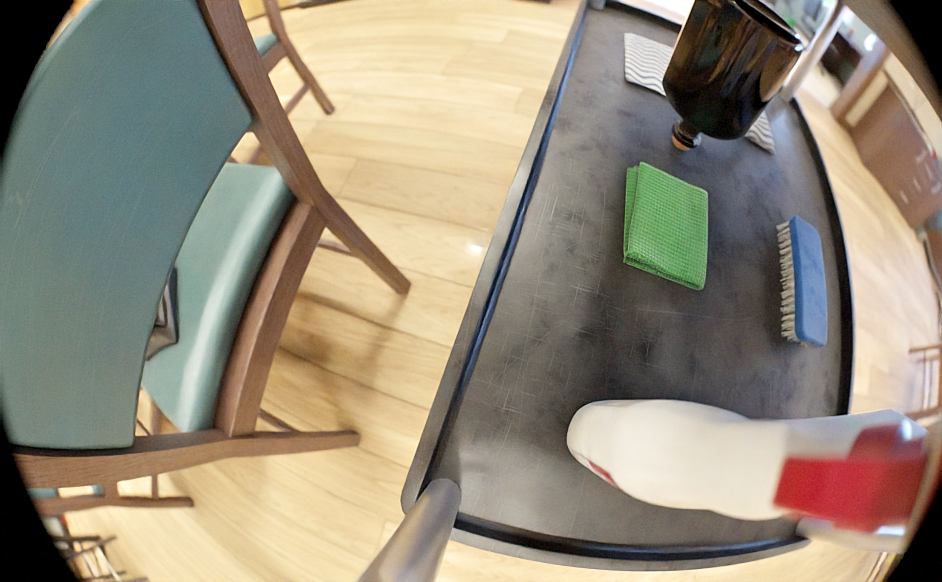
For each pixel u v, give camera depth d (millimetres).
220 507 624
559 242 283
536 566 604
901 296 743
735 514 75
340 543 622
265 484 665
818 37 203
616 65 368
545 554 185
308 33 1327
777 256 276
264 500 649
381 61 1146
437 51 1150
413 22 1262
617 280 271
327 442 577
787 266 262
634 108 338
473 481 225
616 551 195
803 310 219
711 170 310
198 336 330
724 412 123
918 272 781
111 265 125
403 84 1081
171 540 535
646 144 319
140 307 166
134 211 139
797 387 229
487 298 249
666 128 328
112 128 88
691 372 244
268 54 625
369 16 1326
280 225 432
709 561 166
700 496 89
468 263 847
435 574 98
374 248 629
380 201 912
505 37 1181
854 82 795
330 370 770
